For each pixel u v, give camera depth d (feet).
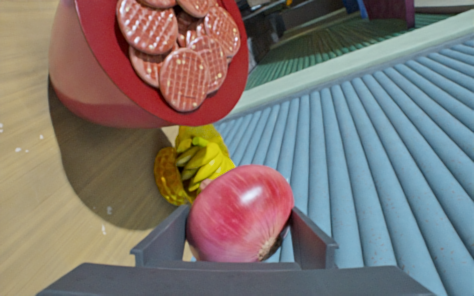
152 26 0.830
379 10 12.195
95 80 0.847
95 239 1.260
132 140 1.695
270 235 0.462
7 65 1.066
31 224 1.004
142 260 0.267
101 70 0.796
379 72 5.510
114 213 1.415
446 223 1.866
